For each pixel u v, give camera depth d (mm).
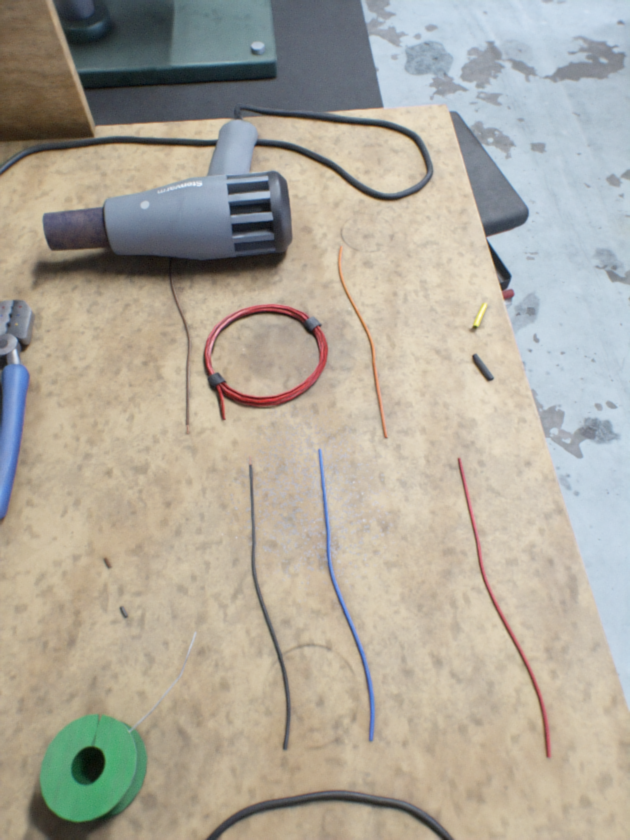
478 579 526
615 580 1392
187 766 463
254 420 600
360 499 561
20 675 494
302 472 574
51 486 570
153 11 982
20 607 519
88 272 691
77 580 529
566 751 466
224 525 550
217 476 573
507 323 652
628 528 1448
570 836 442
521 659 496
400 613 513
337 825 445
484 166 1441
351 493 564
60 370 630
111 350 641
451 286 677
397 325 653
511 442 586
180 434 594
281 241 659
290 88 937
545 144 2073
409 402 608
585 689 486
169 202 638
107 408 608
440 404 607
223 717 478
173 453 584
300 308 664
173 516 555
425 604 516
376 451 583
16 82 732
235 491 566
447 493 563
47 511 559
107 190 751
